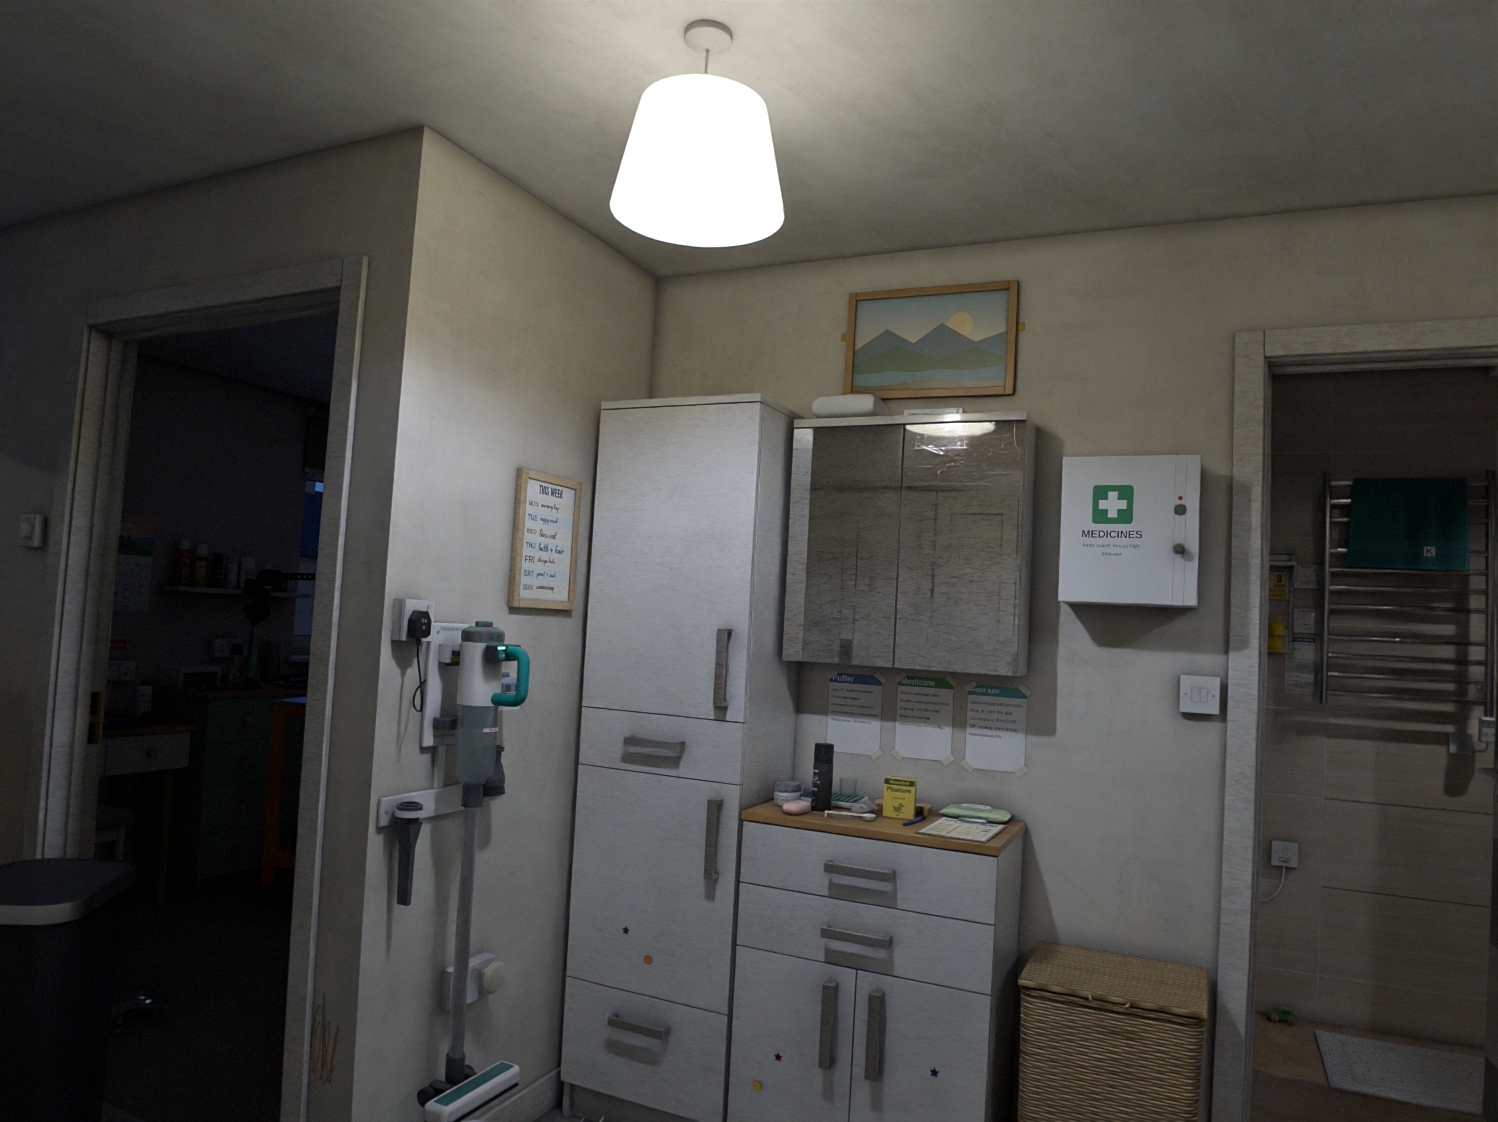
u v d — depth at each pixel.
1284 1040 3.216
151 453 4.303
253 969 3.373
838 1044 2.217
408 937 2.094
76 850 2.512
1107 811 2.335
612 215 2.524
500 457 2.342
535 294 2.447
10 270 2.736
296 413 5.007
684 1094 2.361
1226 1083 2.164
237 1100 2.475
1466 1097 2.797
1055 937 2.360
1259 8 1.535
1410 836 3.320
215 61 1.853
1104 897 2.322
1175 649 2.302
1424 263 2.144
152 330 2.504
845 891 2.240
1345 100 1.779
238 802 4.252
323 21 1.712
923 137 2.032
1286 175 2.088
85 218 2.595
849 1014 2.212
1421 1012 3.260
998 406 2.524
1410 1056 3.086
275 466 4.900
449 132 2.112
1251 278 2.294
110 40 1.787
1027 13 1.594
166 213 2.442
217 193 2.361
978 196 2.296
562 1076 2.508
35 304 2.664
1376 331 2.161
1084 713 2.376
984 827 2.282
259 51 1.815
